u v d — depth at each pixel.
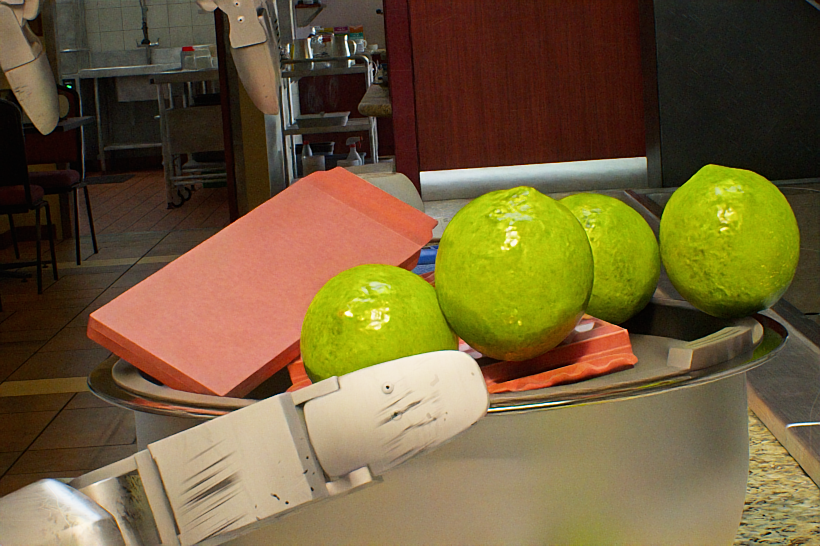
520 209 0.659
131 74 16.916
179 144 13.412
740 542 0.921
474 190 2.729
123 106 17.668
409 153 2.731
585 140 2.737
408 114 2.725
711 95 2.529
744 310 0.763
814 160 2.539
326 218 0.814
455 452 0.653
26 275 9.826
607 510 0.668
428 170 2.742
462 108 2.732
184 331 0.736
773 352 0.706
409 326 0.664
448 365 0.472
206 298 0.754
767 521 0.955
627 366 0.667
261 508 0.470
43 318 8.510
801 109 2.531
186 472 0.474
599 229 0.797
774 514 0.967
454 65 2.725
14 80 0.833
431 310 0.672
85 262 10.539
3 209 9.444
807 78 2.526
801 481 1.028
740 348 0.702
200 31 17.586
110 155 17.721
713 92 2.528
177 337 0.732
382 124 17.113
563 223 0.660
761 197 0.754
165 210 13.324
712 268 0.752
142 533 0.484
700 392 0.693
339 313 0.663
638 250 0.802
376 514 0.658
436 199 2.727
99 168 17.727
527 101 2.730
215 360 0.727
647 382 0.663
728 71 2.525
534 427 0.656
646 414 0.674
